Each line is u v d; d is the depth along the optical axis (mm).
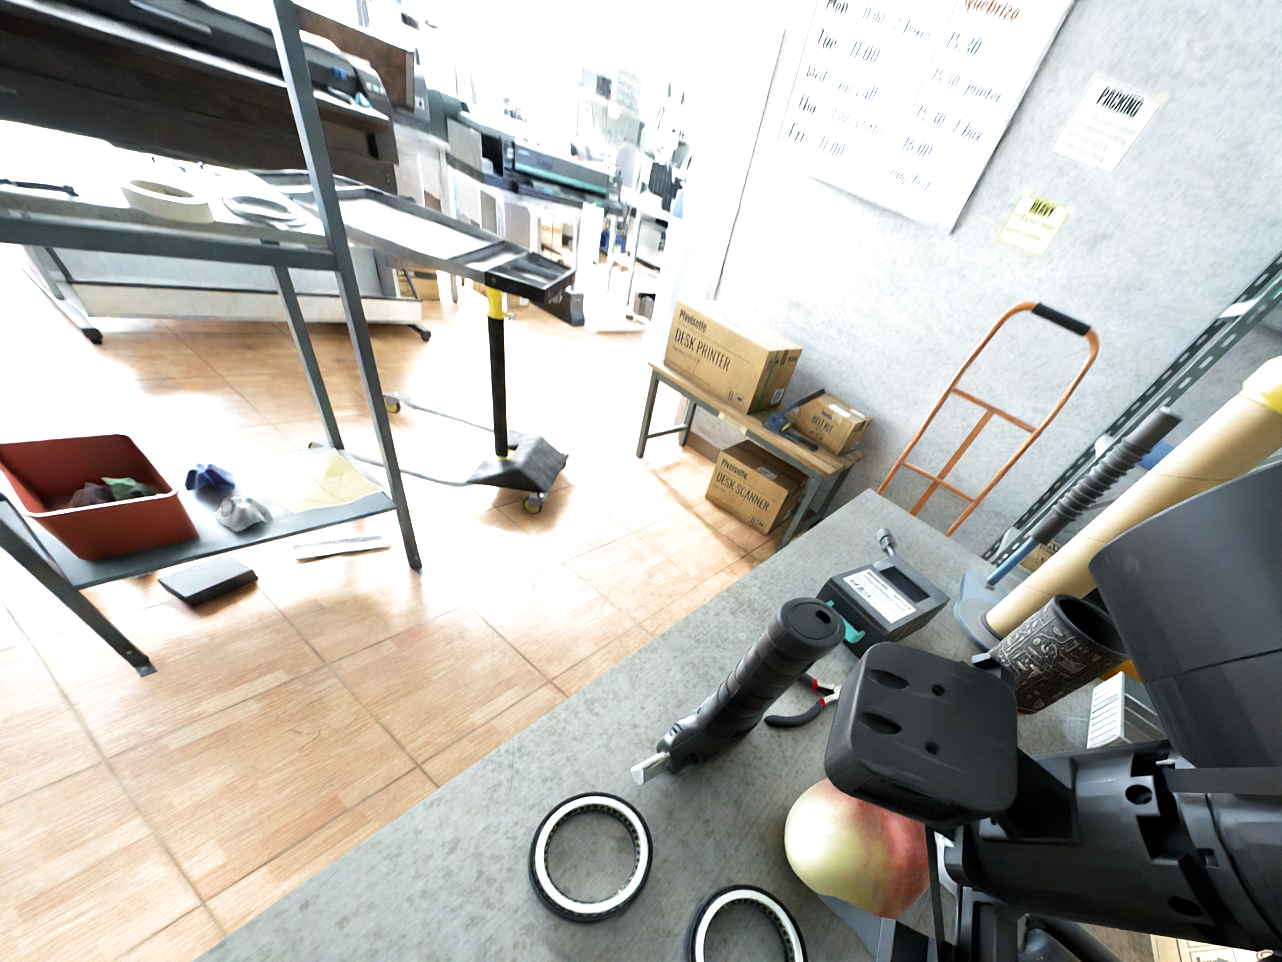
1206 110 1173
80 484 965
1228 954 280
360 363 979
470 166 2549
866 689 131
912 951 160
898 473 2039
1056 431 1652
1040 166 1377
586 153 3146
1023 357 1608
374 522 1502
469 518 1656
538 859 230
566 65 4633
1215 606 104
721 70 5403
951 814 128
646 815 273
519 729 1181
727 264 2034
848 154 1613
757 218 1880
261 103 1653
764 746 333
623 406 2723
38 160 669
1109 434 1552
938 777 118
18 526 891
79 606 869
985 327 1628
